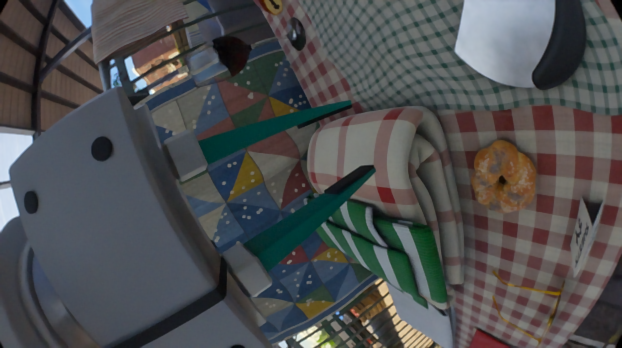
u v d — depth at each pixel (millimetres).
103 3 305
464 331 369
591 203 75
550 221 135
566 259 112
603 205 58
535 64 92
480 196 205
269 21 449
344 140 338
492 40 118
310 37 366
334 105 104
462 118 208
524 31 84
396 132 228
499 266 231
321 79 421
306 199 493
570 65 56
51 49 1932
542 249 151
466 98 185
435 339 493
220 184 521
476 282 290
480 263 269
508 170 157
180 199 63
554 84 81
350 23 268
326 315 698
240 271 72
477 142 204
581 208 87
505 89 140
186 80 475
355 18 254
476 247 268
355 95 345
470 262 291
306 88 493
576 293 86
